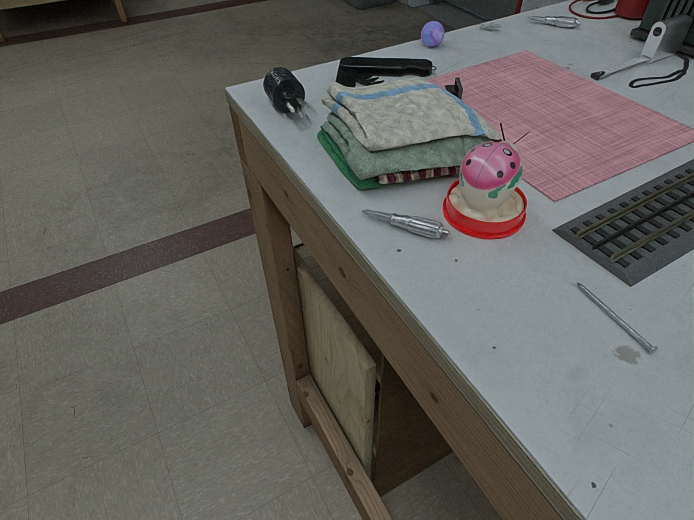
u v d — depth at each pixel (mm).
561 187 495
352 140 490
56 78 2751
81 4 3614
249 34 3196
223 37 3164
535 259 426
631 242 427
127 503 1146
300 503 1138
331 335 806
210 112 2467
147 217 1884
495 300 393
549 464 301
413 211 475
